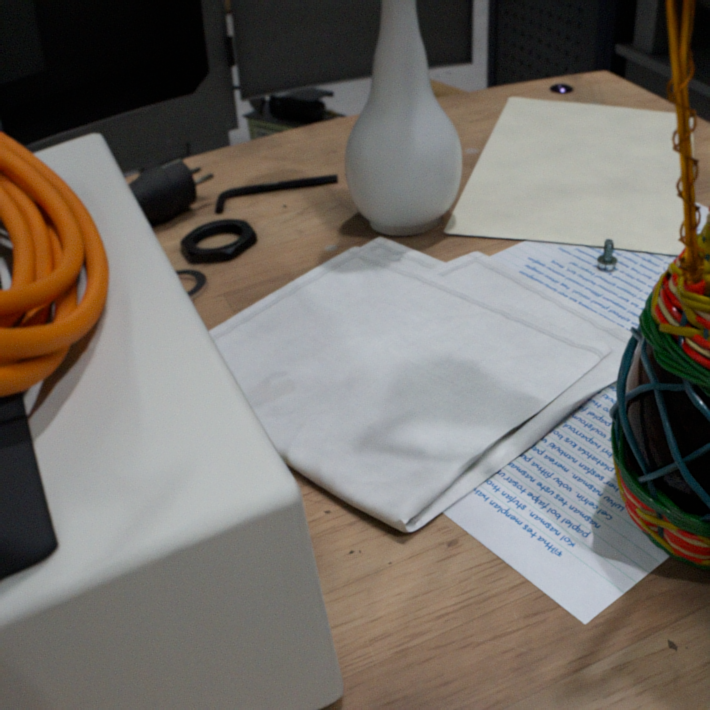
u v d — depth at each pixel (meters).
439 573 0.381
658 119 0.729
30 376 0.253
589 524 0.404
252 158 0.654
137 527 0.242
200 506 0.248
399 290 0.515
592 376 0.469
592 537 0.399
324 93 2.505
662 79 1.597
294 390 0.450
